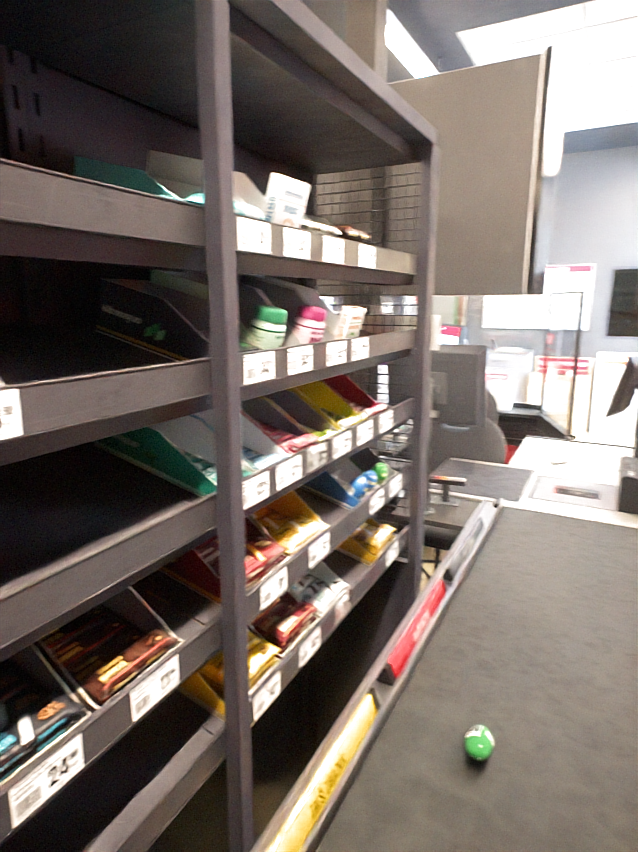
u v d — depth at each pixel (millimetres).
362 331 1358
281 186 750
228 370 638
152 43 681
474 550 1574
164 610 760
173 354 747
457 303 9285
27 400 447
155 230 551
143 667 623
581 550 1618
